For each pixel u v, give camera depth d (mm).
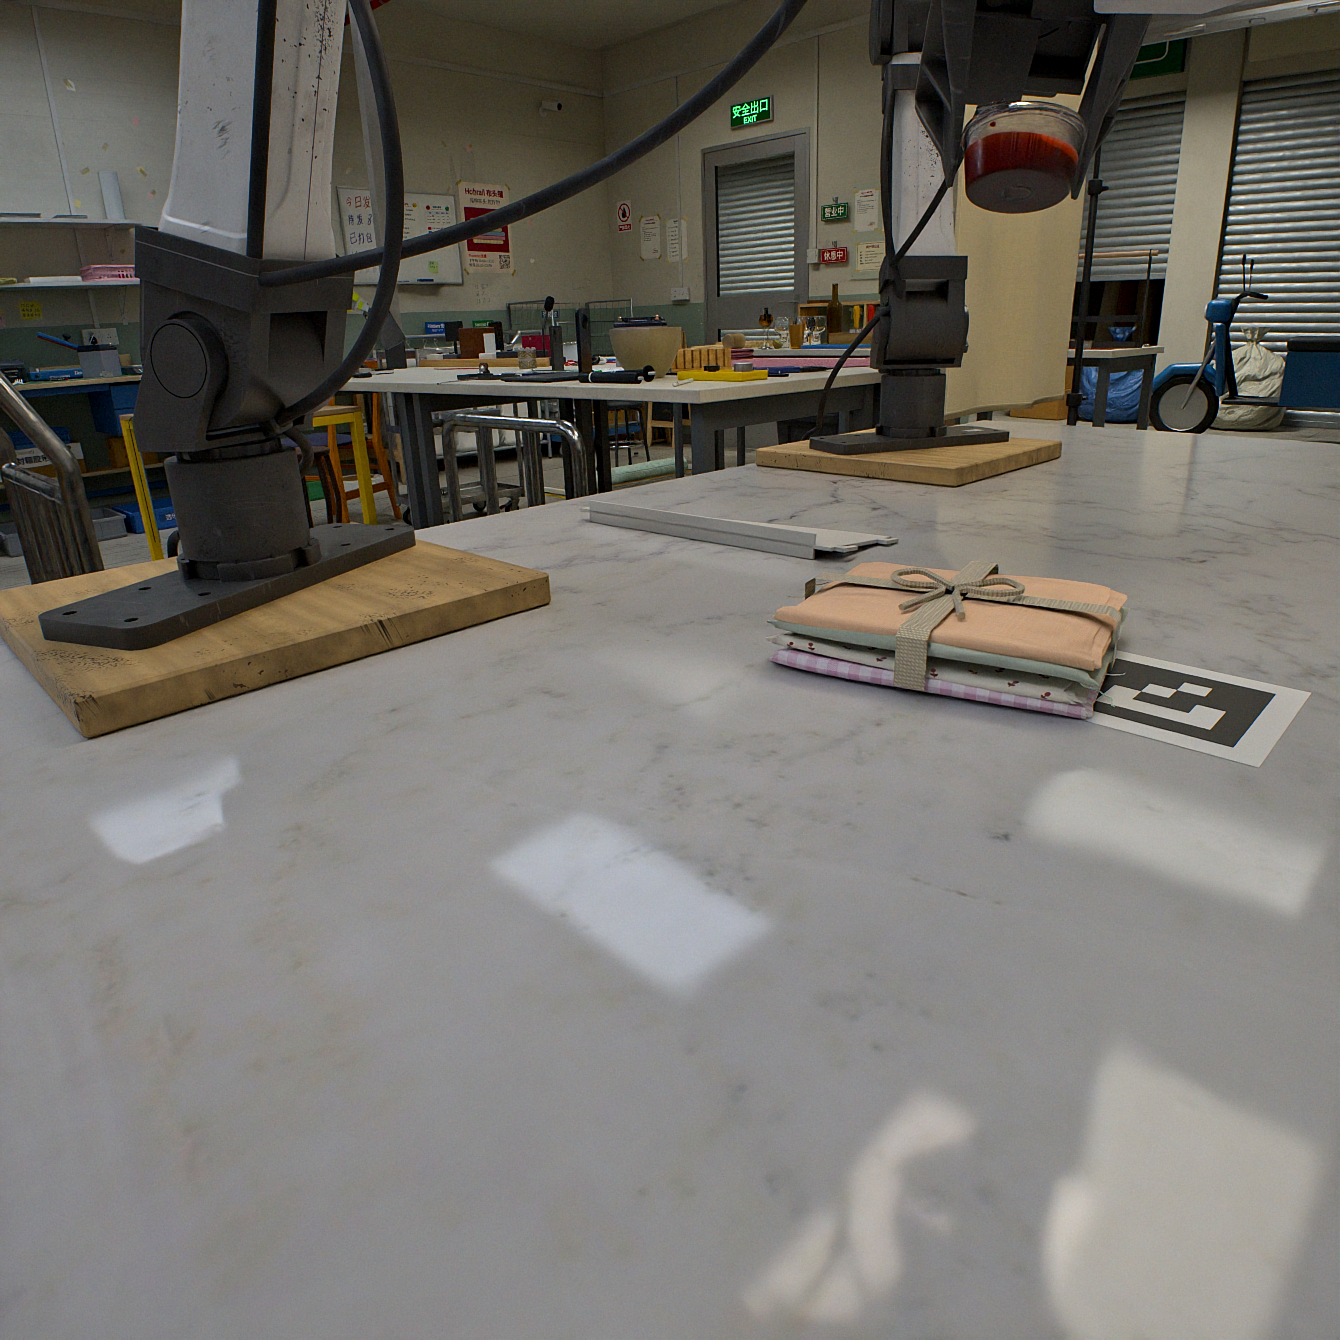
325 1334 125
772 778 281
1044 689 314
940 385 847
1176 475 782
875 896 222
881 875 230
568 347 3508
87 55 4342
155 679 337
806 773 284
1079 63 492
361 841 254
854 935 208
